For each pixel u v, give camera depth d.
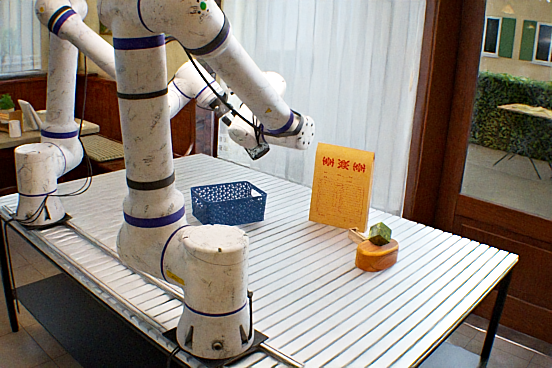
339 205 2.095
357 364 1.267
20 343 2.289
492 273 1.782
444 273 1.785
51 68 1.912
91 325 2.133
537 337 2.562
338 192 2.082
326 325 1.434
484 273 1.780
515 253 2.578
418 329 1.429
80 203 2.195
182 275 1.202
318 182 2.110
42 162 1.839
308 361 1.290
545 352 2.458
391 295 1.612
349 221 2.093
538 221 2.459
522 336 2.604
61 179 3.628
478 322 2.738
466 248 1.983
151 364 1.925
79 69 4.657
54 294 2.338
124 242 1.293
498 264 1.876
